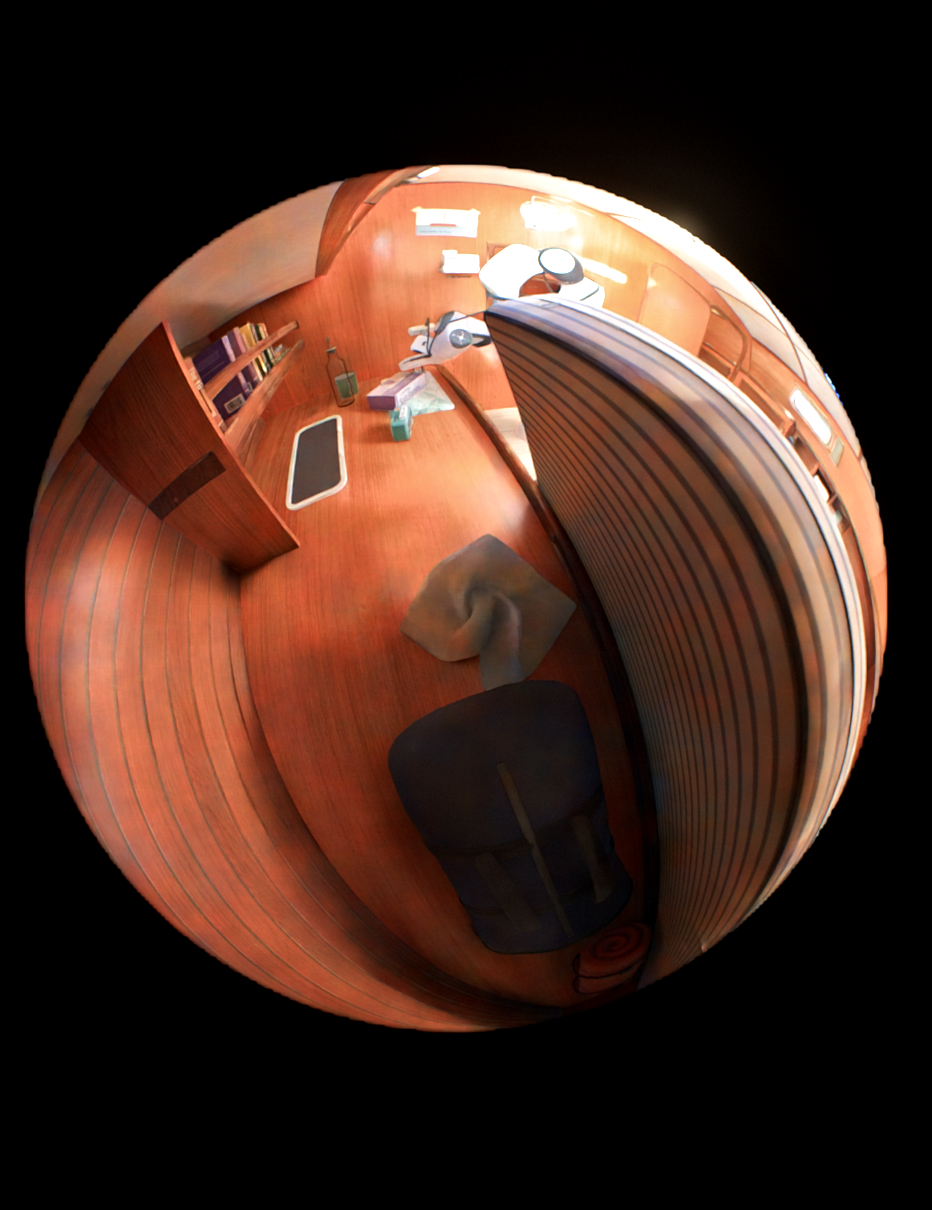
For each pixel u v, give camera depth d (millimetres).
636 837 277
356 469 594
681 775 174
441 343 518
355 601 466
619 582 280
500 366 907
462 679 416
